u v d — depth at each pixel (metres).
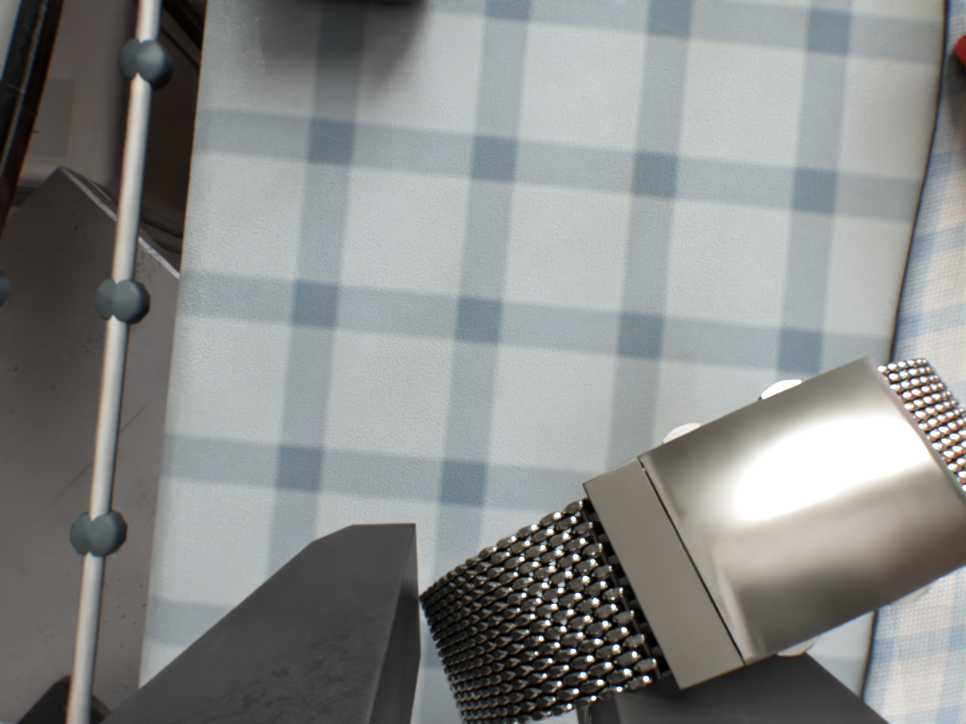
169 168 0.643
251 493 0.155
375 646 0.070
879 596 0.057
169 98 0.630
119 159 0.557
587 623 0.066
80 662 0.168
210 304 0.155
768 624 0.058
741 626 0.059
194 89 0.679
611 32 0.158
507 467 0.156
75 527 0.169
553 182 0.157
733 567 0.060
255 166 0.155
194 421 0.154
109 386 0.169
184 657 0.069
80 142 0.539
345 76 0.156
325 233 0.156
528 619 0.070
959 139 0.157
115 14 0.543
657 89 0.158
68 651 0.244
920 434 0.064
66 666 0.244
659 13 0.158
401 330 0.156
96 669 0.244
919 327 0.156
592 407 0.157
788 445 0.063
